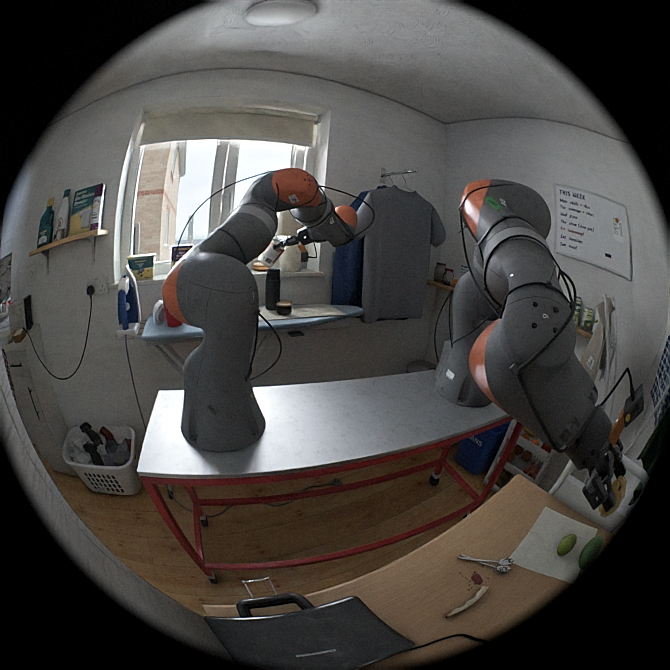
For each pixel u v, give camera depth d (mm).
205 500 1025
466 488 1185
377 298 1569
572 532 282
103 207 957
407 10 340
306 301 1642
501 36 266
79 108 435
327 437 739
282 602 259
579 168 857
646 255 522
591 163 738
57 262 874
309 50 857
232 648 89
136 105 790
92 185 866
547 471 1231
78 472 835
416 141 1637
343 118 1378
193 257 585
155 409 743
